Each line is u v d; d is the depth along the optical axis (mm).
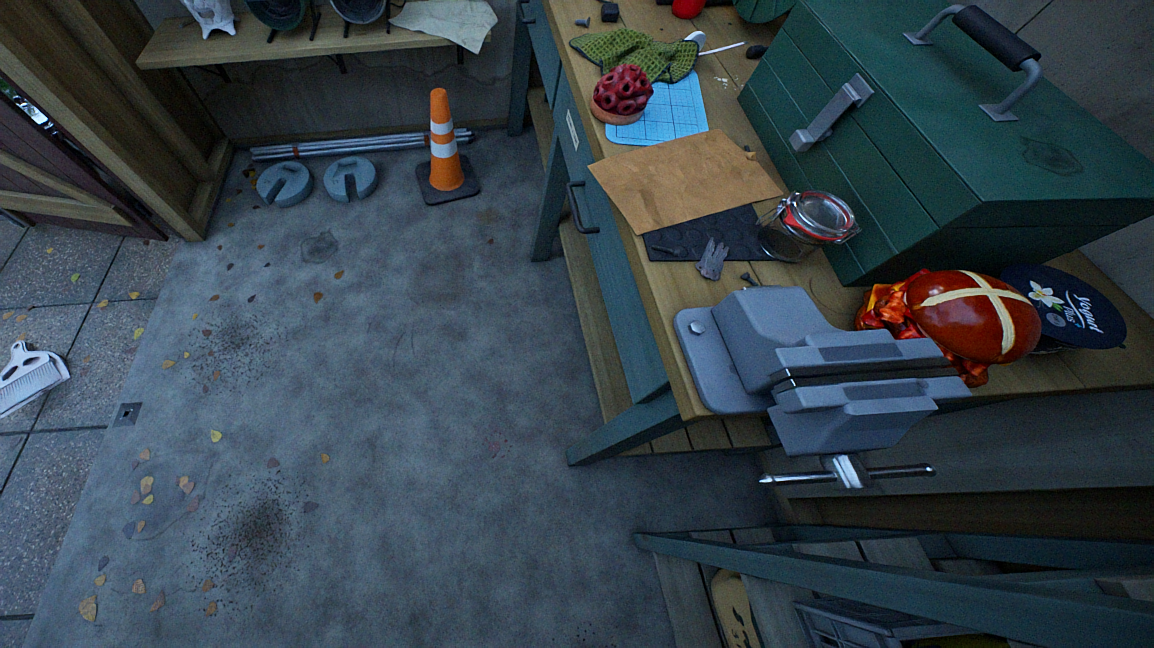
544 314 1467
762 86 652
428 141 1920
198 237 1700
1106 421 516
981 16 438
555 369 1358
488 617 1027
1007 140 408
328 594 1067
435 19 1348
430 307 1504
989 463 637
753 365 421
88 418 1350
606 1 903
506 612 1030
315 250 1670
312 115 1874
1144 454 489
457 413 1297
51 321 1556
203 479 1229
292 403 1339
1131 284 489
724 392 439
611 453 941
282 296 1560
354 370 1389
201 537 1149
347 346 1437
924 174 419
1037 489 585
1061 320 416
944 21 524
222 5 1320
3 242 1781
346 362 1406
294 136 1985
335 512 1166
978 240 423
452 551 1104
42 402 1387
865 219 483
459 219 1721
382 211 1765
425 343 1429
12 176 1456
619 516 1128
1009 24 579
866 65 483
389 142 1918
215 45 1358
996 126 419
